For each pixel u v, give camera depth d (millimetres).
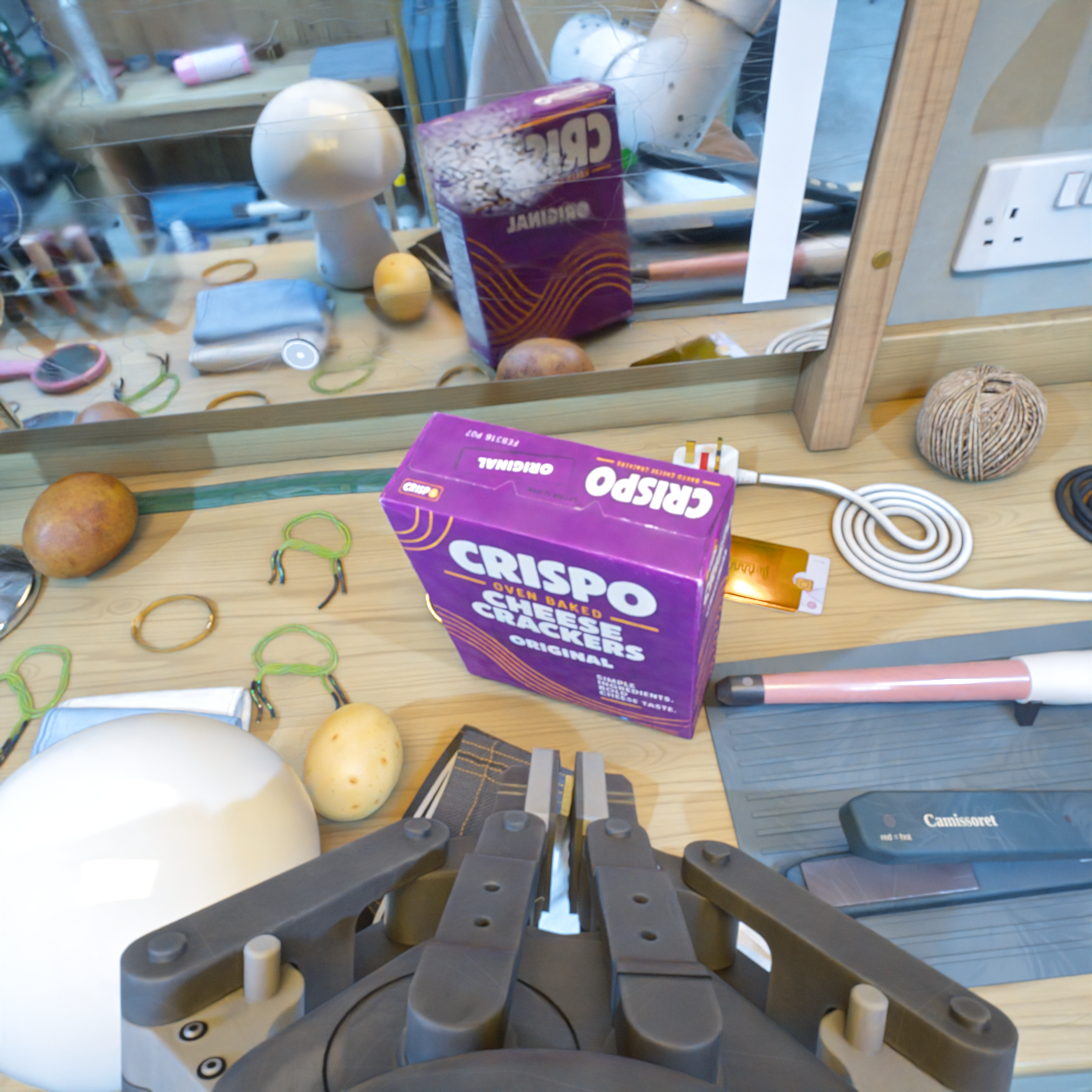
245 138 463
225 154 469
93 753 326
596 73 448
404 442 711
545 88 452
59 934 283
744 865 146
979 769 485
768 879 142
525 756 484
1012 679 486
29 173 470
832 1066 112
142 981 107
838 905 426
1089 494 622
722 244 532
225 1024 110
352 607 607
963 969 418
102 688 577
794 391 693
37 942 282
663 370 667
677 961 110
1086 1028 399
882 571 584
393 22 423
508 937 113
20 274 518
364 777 460
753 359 664
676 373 670
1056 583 571
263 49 428
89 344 561
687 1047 92
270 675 573
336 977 131
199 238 507
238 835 319
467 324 568
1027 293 656
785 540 616
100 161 467
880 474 653
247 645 592
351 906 132
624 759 510
